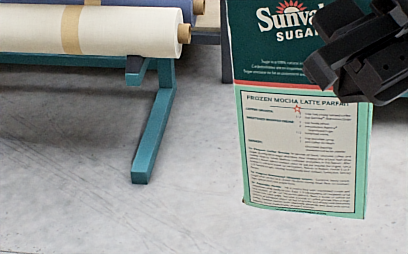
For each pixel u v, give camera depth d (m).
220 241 1.920
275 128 0.475
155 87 2.543
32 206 2.066
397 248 1.870
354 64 0.356
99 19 1.926
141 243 1.927
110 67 2.667
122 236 1.952
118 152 2.252
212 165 2.179
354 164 0.477
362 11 0.377
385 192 2.047
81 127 2.368
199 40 2.446
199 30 2.450
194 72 2.612
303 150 0.479
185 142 2.278
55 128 2.370
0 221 2.020
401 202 2.010
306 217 1.979
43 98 2.519
